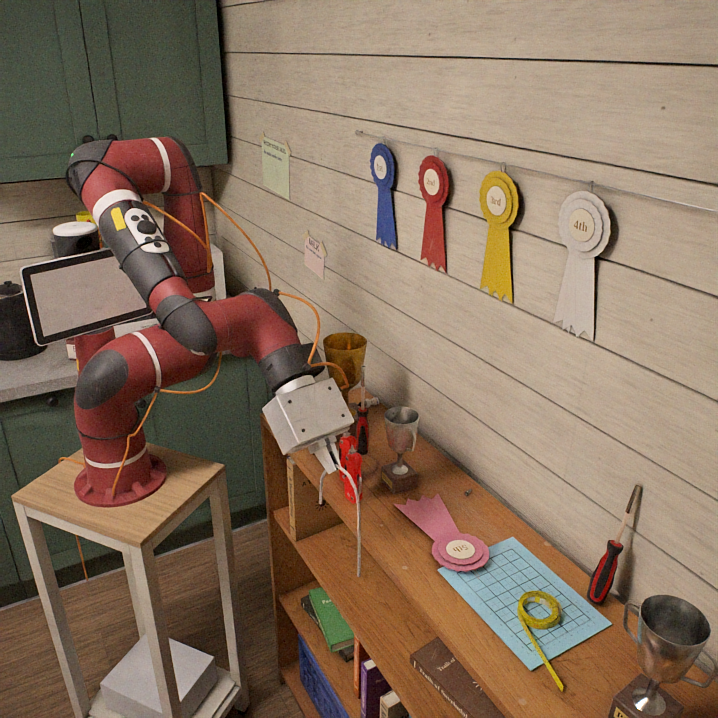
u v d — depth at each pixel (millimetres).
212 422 2399
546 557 1186
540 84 1035
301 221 1957
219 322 1038
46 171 2052
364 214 1616
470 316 1327
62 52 1949
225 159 2321
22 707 1980
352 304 1777
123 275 1345
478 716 1166
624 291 979
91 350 1340
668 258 901
